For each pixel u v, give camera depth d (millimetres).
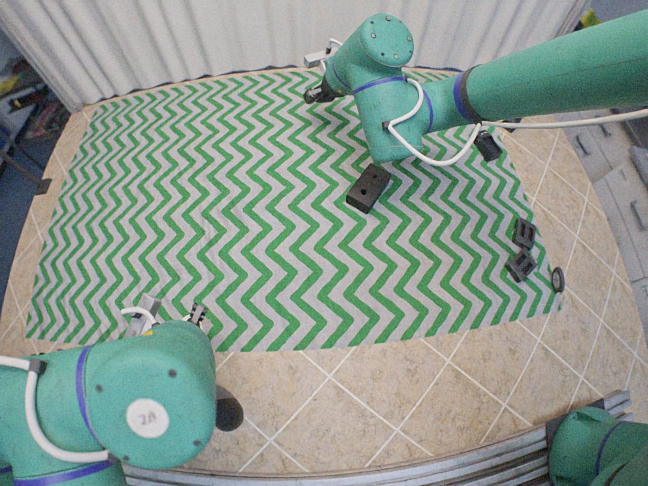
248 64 851
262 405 494
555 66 234
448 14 698
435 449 456
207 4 636
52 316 540
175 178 695
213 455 449
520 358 522
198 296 576
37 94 838
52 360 177
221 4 647
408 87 453
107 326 540
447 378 513
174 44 735
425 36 786
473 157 731
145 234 632
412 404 495
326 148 730
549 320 552
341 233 636
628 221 760
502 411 479
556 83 244
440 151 735
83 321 541
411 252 619
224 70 864
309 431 476
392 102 438
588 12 962
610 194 837
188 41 741
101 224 642
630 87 170
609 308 556
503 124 363
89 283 578
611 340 522
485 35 759
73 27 578
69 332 528
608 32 167
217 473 424
